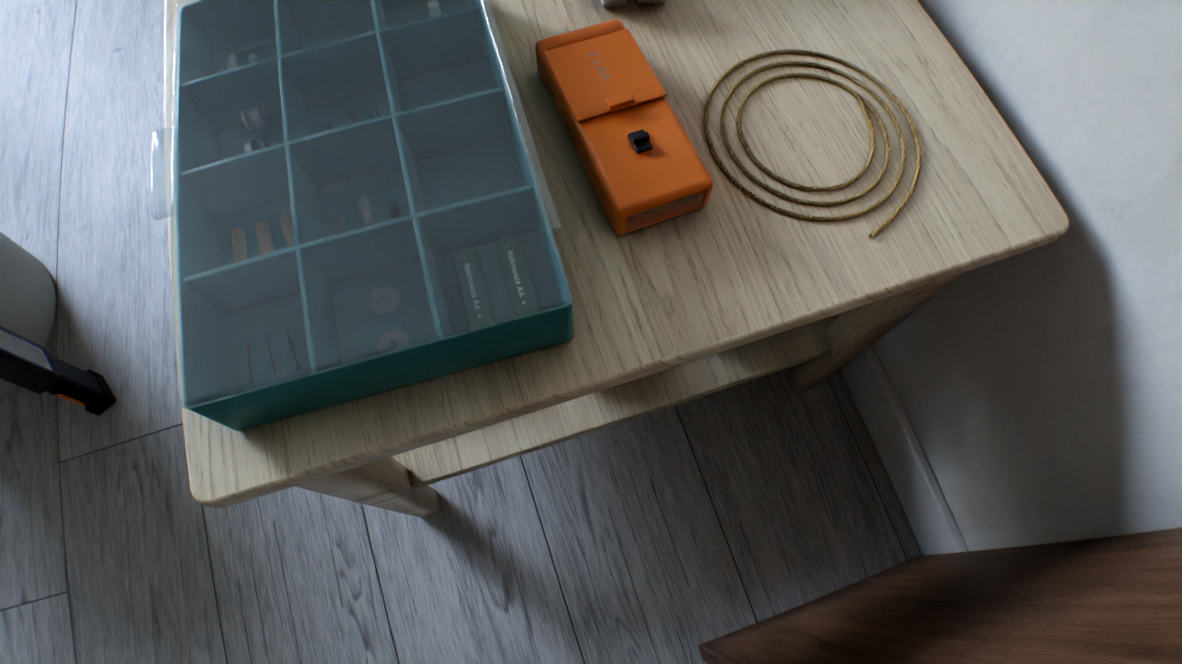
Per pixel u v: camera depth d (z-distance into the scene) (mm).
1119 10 318
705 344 343
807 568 695
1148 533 375
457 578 692
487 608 681
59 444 740
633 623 676
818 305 352
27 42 997
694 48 419
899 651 370
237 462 319
